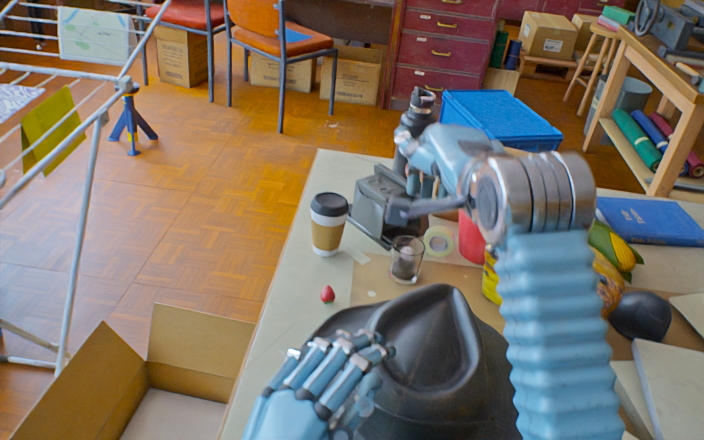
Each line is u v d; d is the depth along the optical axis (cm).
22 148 125.0
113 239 214.6
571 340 36.6
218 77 366.3
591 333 36.6
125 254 208.0
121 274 198.7
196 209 237.5
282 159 283.1
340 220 91.8
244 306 192.0
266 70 356.0
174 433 130.0
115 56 163.6
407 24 324.0
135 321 180.9
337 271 93.7
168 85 345.7
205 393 138.0
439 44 328.5
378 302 87.5
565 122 367.9
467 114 276.6
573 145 338.0
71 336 172.8
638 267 104.7
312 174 120.3
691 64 242.6
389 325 67.3
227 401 138.2
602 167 316.8
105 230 218.6
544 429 35.7
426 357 63.1
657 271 104.3
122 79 139.8
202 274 203.4
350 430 51.1
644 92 339.3
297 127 316.8
